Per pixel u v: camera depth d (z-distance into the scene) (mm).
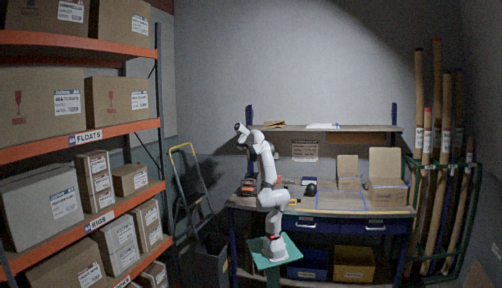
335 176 2335
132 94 1602
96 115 1277
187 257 2630
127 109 1555
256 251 1517
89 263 1122
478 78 1443
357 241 2307
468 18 1480
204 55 2715
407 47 1928
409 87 1967
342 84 2215
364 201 1768
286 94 2429
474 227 1393
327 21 2193
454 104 1784
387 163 1821
